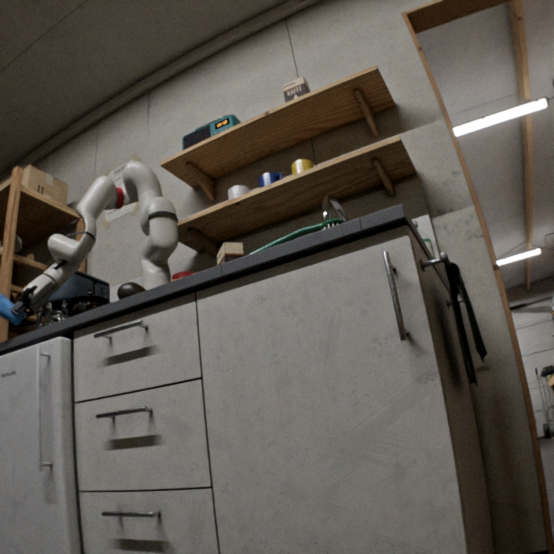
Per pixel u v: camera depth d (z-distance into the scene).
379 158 1.459
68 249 1.504
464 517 0.741
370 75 1.508
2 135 2.596
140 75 2.372
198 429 1.024
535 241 6.172
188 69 2.294
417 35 2.702
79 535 1.114
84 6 1.895
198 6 2.010
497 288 1.349
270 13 2.065
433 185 1.528
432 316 0.905
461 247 1.434
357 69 1.793
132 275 2.095
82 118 2.590
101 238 2.269
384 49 1.756
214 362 1.048
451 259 1.440
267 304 1.020
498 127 3.665
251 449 0.951
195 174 1.884
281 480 0.903
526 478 1.170
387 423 0.835
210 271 1.091
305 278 0.992
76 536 1.104
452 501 0.742
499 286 1.342
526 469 1.177
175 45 2.216
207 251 1.918
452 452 0.766
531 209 4.869
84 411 1.209
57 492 1.130
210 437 1.004
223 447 0.983
